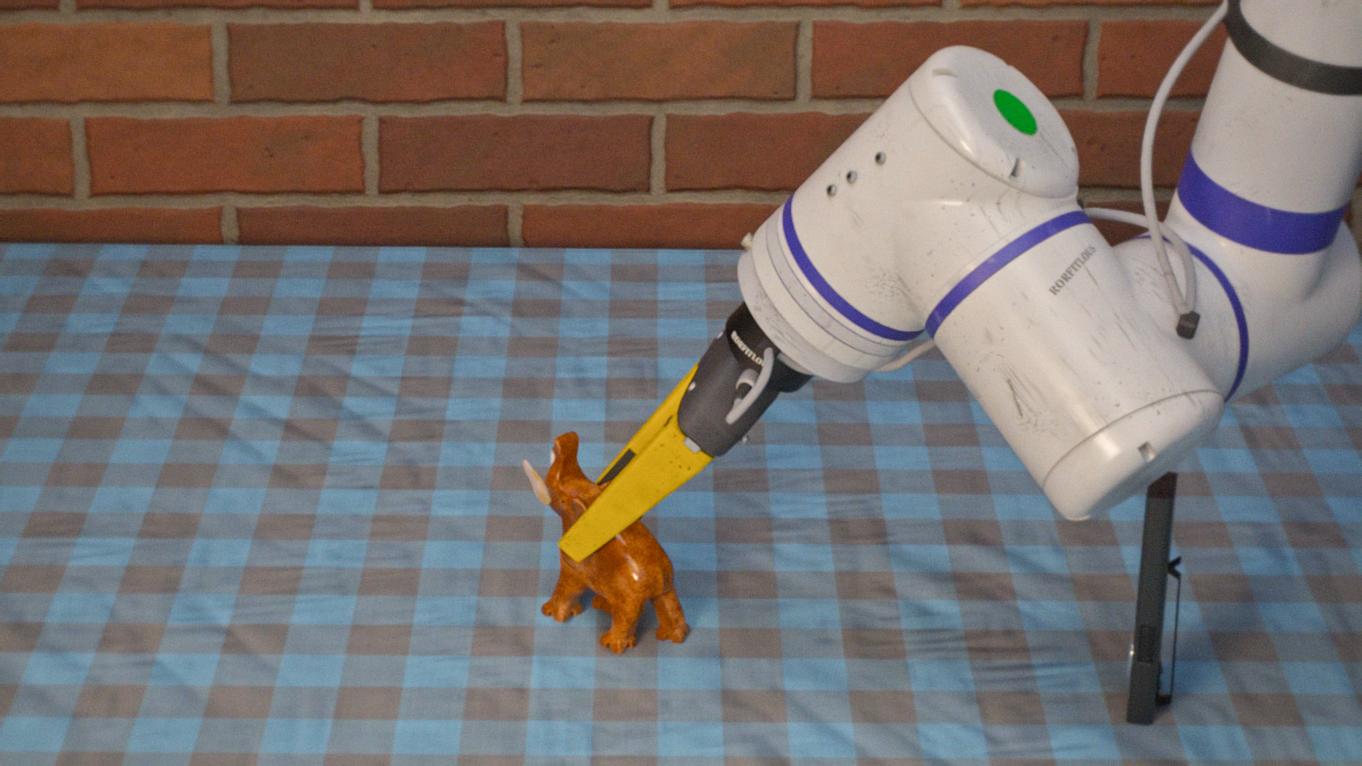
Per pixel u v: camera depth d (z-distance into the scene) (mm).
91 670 1617
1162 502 1520
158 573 1724
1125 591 1718
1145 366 1403
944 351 1457
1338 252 1527
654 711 1584
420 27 2205
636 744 1552
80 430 1906
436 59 2216
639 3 2206
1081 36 2236
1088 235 1436
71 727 1561
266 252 2203
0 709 1577
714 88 2237
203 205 2255
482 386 1979
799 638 1661
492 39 2212
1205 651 1652
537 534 1777
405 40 2209
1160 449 1397
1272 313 1483
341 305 2108
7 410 1934
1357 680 1624
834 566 1743
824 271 1472
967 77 1441
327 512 1801
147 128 2227
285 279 2153
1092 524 1798
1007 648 1653
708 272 2176
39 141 2226
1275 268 1475
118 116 2221
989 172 1417
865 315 1478
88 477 1842
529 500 1819
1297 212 1457
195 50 2203
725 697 1598
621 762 1535
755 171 2267
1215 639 1666
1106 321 1409
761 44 2225
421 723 1569
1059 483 1418
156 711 1577
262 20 2196
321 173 2249
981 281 1421
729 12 2213
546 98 2234
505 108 2235
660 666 1629
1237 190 1458
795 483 1846
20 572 1723
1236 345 1463
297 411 1938
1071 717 1583
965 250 1425
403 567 1735
